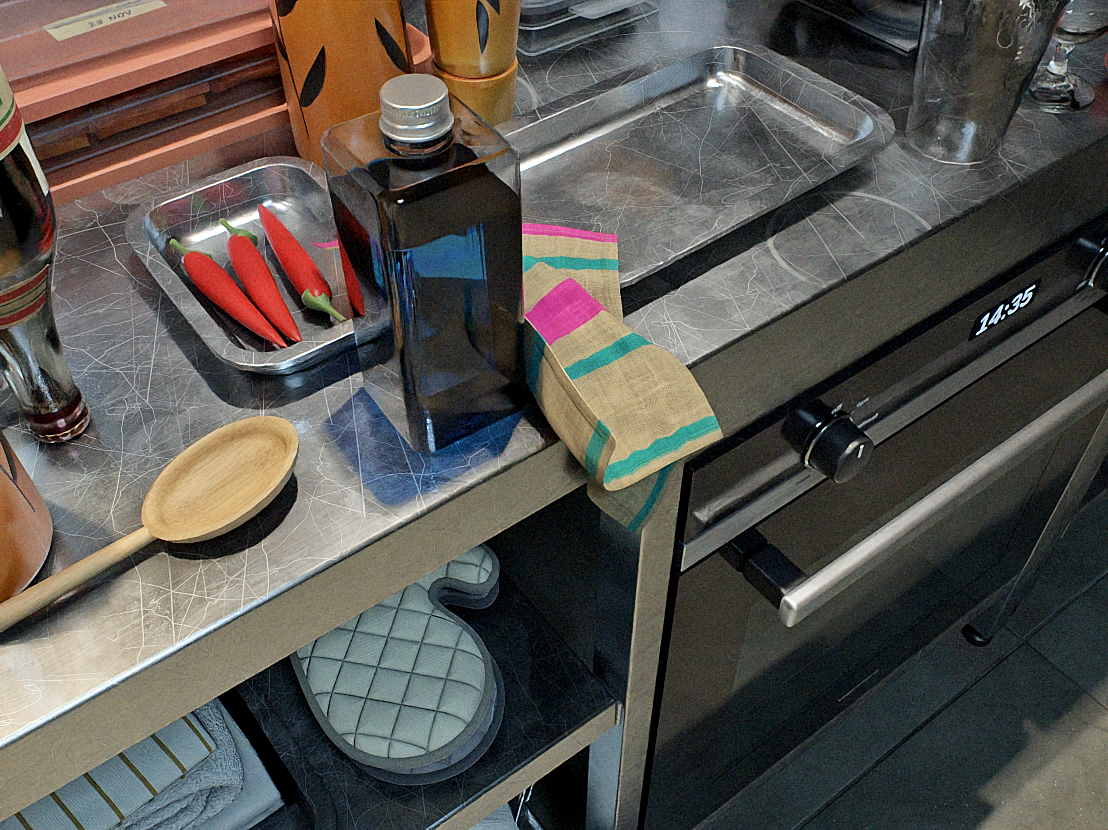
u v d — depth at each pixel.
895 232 0.623
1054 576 1.515
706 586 0.734
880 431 0.758
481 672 0.722
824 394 0.669
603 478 0.484
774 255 0.608
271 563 0.462
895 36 0.778
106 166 0.649
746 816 1.278
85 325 0.567
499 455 0.505
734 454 0.642
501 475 0.501
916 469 0.854
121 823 0.617
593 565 0.855
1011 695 1.387
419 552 0.497
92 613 0.445
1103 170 0.721
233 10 0.672
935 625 1.194
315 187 0.617
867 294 0.618
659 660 0.797
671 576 0.720
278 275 0.594
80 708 0.419
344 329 0.528
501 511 0.519
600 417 0.519
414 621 0.741
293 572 0.459
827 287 0.589
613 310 0.554
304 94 0.624
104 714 0.430
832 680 1.098
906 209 0.638
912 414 0.776
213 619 0.443
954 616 1.224
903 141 0.688
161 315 0.573
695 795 1.014
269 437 0.489
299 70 0.615
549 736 0.743
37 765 0.423
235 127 0.681
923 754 1.332
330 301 0.567
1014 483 1.131
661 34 0.786
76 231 0.623
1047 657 1.426
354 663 0.719
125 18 0.661
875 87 0.734
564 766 1.321
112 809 0.611
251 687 0.746
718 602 0.765
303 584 0.458
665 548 0.658
